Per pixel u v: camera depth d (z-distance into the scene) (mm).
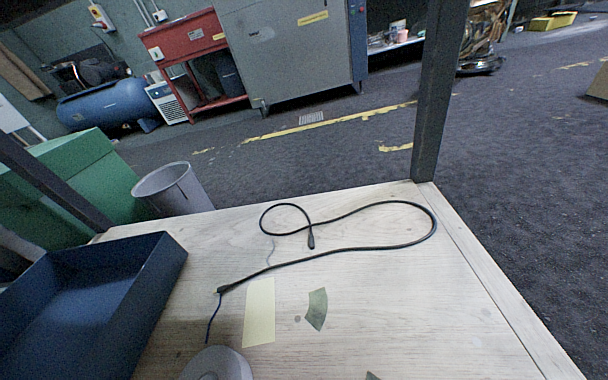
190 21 1888
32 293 458
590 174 658
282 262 409
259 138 1618
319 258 395
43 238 742
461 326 267
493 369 232
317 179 1009
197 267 454
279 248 437
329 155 1154
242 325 336
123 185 887
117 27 2481
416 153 449
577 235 534
